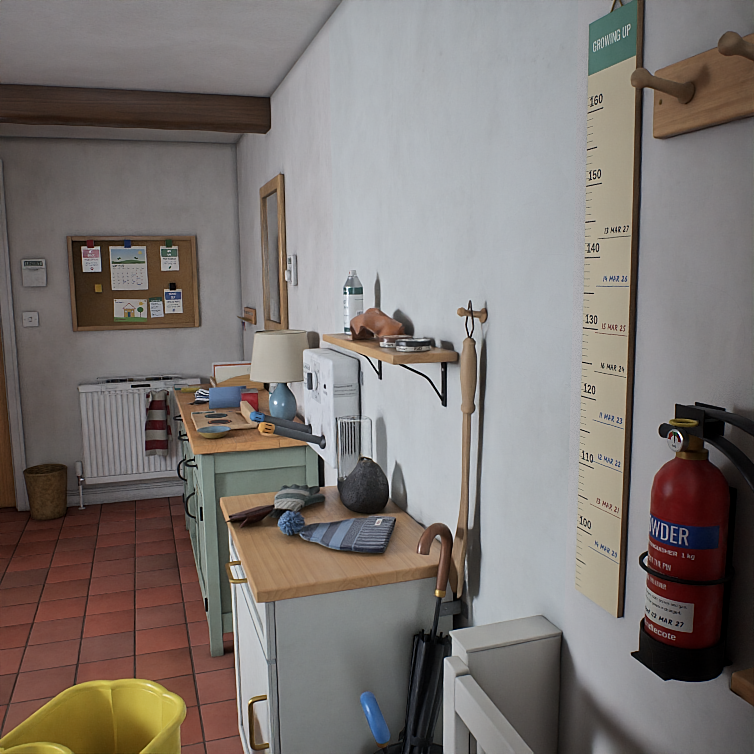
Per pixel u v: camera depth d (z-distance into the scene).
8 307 4.155
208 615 2.648
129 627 2.869
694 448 0.778
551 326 1.146
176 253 4.407
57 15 2.196
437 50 1.500
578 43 1.030
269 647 1.426
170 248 4.392
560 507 1.150
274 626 1.424
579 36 1.027
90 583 3.293
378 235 1.935
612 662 1.038
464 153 1.408
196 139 4.279
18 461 4.280
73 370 4.327
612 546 1.007
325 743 1.489
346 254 2.240
